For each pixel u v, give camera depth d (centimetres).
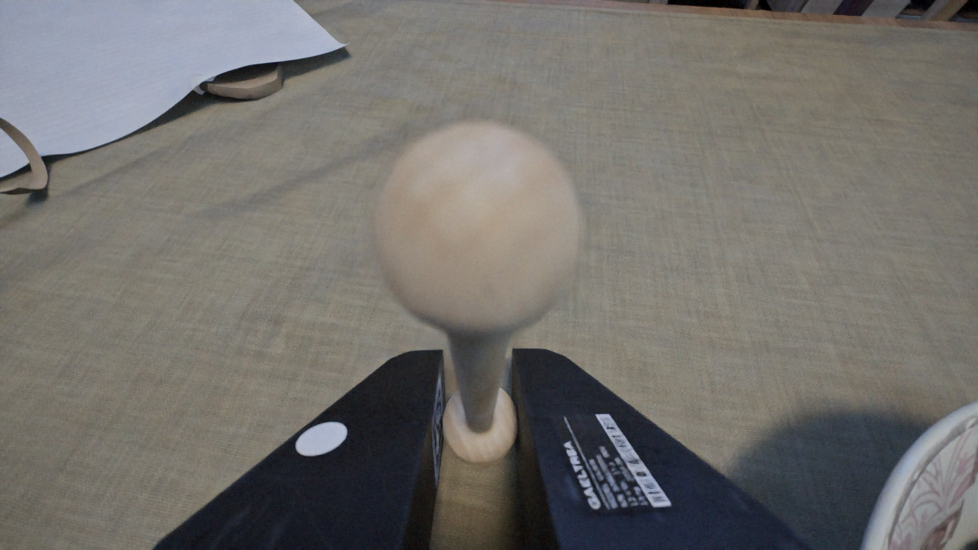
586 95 21.0
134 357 12.4
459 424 8.8
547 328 13.0
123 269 14.5
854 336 12.7
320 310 13.4
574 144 18.6
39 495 10.2
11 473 10.5
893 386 11.8
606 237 15.2
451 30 25.5
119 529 9.8
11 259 14.8
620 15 26.6
